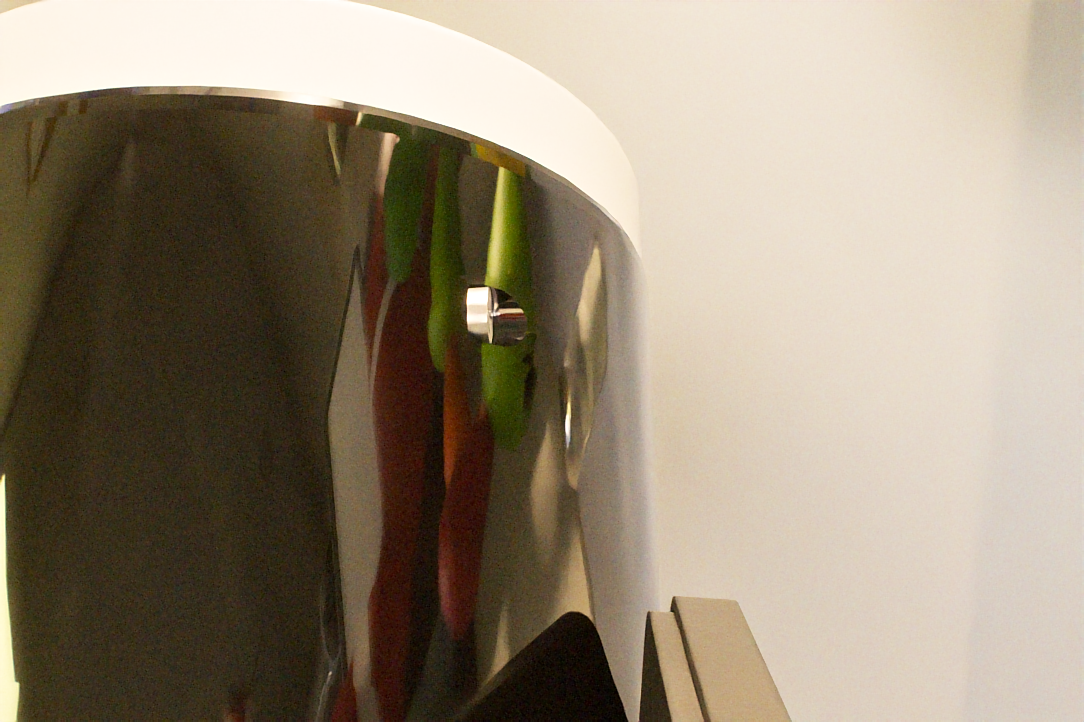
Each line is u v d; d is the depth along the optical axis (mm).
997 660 272
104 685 87
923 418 264
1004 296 258
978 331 259
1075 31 247
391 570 94
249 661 89
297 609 91
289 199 102
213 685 88
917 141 253
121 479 93
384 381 99
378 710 91
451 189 108
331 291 100
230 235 100
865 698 276
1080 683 272
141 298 98
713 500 270
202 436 94
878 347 262
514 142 115
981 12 248
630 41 254
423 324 103
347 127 106
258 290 99
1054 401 261
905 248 257
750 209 258
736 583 274
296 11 109
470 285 107
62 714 87
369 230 103
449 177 108
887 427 265
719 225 259
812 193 257
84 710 87
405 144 107
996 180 254
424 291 104
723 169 257
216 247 100
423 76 111
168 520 92
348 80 108
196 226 100
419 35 113
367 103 108
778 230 259
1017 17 248
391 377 100
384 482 96
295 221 102
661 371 266
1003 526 267
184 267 99
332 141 105
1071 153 252
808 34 251
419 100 110
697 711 84
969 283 258
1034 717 274
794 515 270
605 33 254
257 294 99
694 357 265
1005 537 267
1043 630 270
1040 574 268
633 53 254
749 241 260
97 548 91
